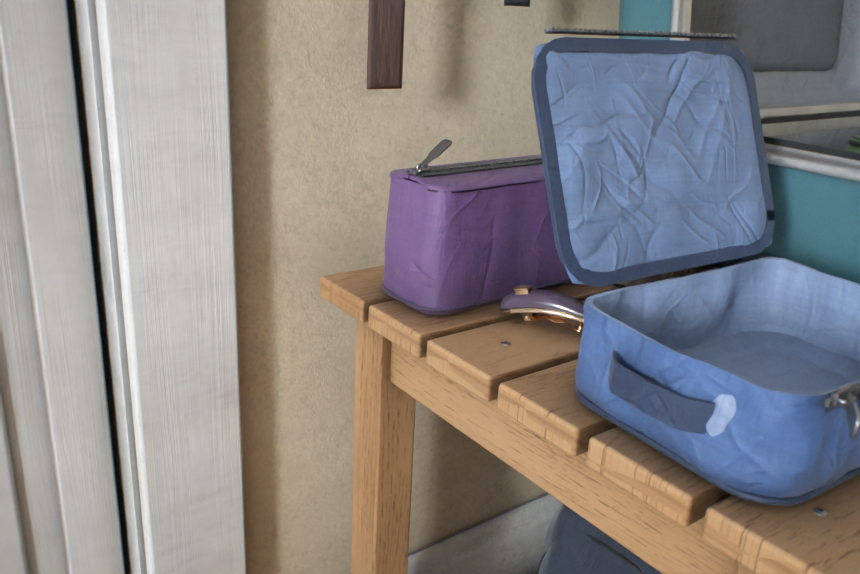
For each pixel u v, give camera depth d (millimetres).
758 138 585
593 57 499
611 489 492
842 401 360
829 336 560
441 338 571
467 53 752
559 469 528
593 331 462
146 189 588
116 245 606
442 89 747
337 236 728
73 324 631
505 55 781
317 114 677
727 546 386
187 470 685
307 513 810
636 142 512
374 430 703
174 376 649
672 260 526
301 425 770
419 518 916
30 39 552
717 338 573
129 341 622
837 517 390
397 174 606
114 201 588
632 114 512
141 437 649
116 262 610
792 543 368
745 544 377
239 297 686
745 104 580
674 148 533
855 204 619
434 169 607
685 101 543
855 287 539
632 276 505
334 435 799
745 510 391
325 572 851
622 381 433
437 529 941
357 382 714
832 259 641
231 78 622
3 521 651
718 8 859
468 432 605
